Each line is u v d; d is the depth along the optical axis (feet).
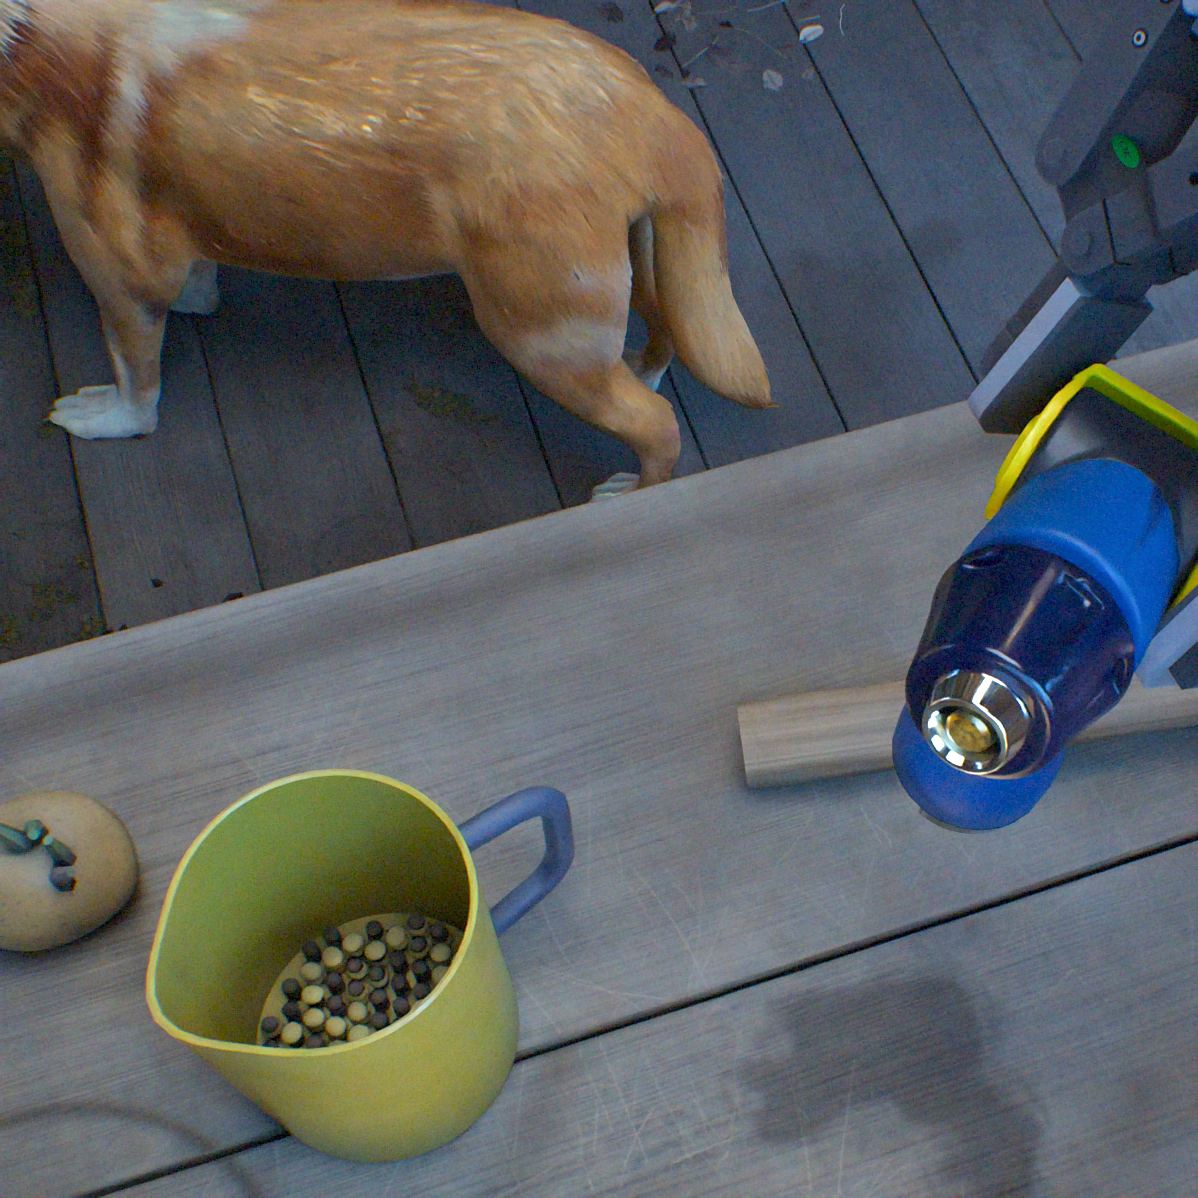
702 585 2.190
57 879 1.828
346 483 5.684
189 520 5.604
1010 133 6.476
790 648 2.150
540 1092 1.885
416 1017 1.579
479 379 5.891
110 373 5.875
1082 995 1.948
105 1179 1.834
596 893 1.995
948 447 2.298
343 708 2.100
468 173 4.544
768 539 2.225
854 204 6.295
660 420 5.203
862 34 6.706
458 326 5.996
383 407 5.828
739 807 2.049
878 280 6.130
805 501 2.253
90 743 2.071
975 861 2.022
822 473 2.274
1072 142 1.154
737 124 6.470
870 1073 1.902
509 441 5.773
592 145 4.497
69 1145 1.848
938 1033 1.924
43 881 1.850
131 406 5.595
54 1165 1.838
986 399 1.231
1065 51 6.686
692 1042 1.914
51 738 2.073
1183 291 6.134
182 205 4.766
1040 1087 1.898
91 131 4.625
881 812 2.049
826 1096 1.889
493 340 4.916
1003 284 6.131
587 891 1.996
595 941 1.968
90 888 1.875
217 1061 1.602
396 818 1.749
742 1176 1.847
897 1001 1.941
